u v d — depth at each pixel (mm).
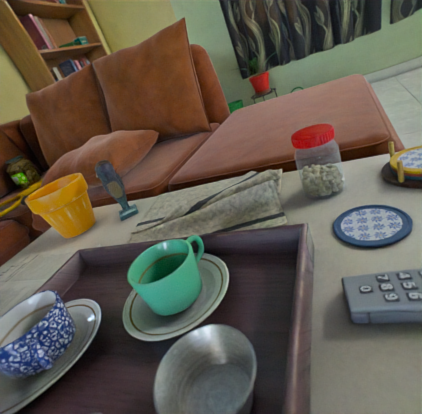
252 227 494
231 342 280
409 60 2559
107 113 1620
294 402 210
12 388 364
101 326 408
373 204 433
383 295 281
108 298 459
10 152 1763
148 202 782
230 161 889
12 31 2230
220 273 388
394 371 248
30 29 2402
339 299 320
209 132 1382
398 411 230
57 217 711
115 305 437
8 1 2216
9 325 387
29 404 345
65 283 523
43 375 363
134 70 1342
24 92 2403
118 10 3126
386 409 232
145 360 332
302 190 551
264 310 334
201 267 421
